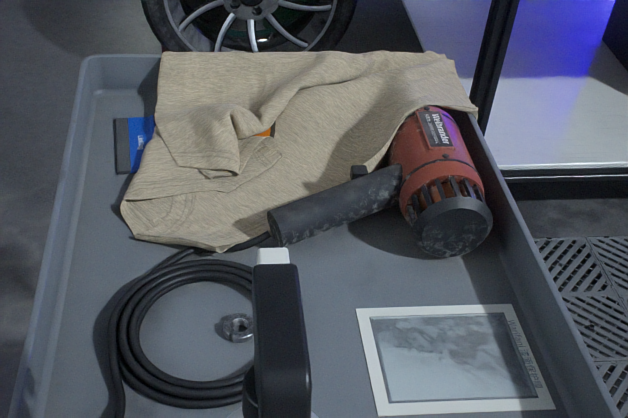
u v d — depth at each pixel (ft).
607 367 5.912
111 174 2.749
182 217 2.592
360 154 2.823
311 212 2.460
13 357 5.638
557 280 6.565
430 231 2.414
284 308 1.274
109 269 2.405
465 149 2.611
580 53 7.896
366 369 2.178
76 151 2.691
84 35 9.095
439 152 2.522
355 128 2.902
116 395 2.041
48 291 2.178
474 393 2.139
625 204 7.381
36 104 7.998
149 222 2.569
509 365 2.219
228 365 2.159
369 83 3.003
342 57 3.079
